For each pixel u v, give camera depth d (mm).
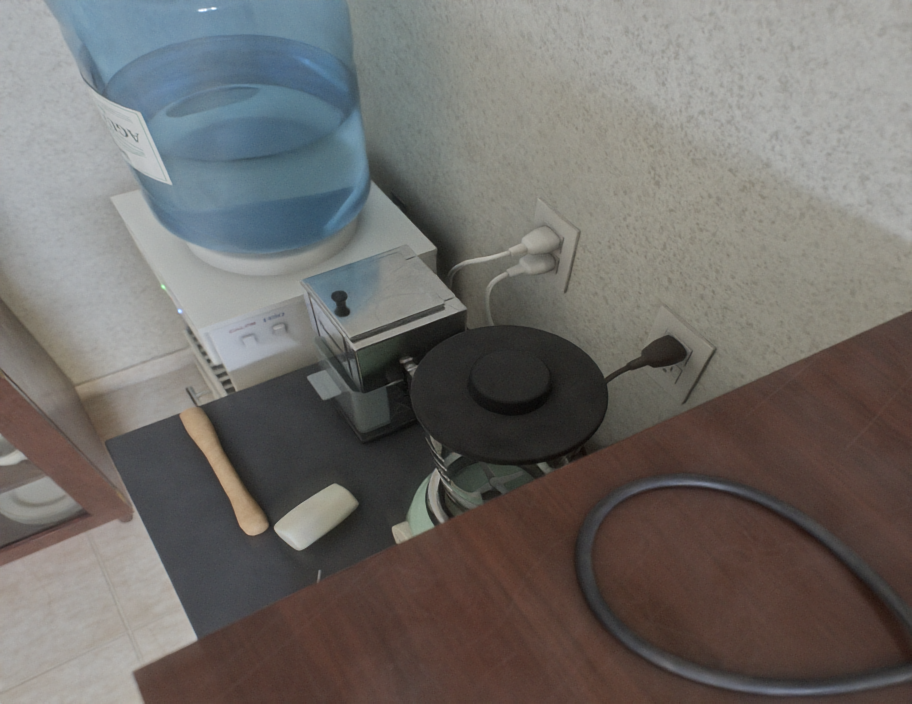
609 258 804
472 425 571
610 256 800
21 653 1614
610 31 641
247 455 975
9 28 1242
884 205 507
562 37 696
